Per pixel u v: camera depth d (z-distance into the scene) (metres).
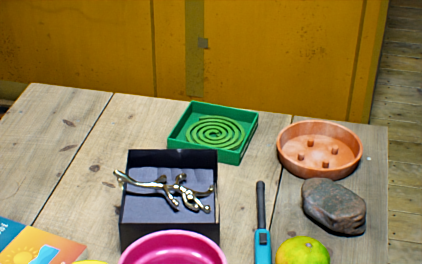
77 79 2.664
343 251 1.072
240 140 1.292
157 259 0.935
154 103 1.417
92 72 2.629
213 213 1.080
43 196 1.172
